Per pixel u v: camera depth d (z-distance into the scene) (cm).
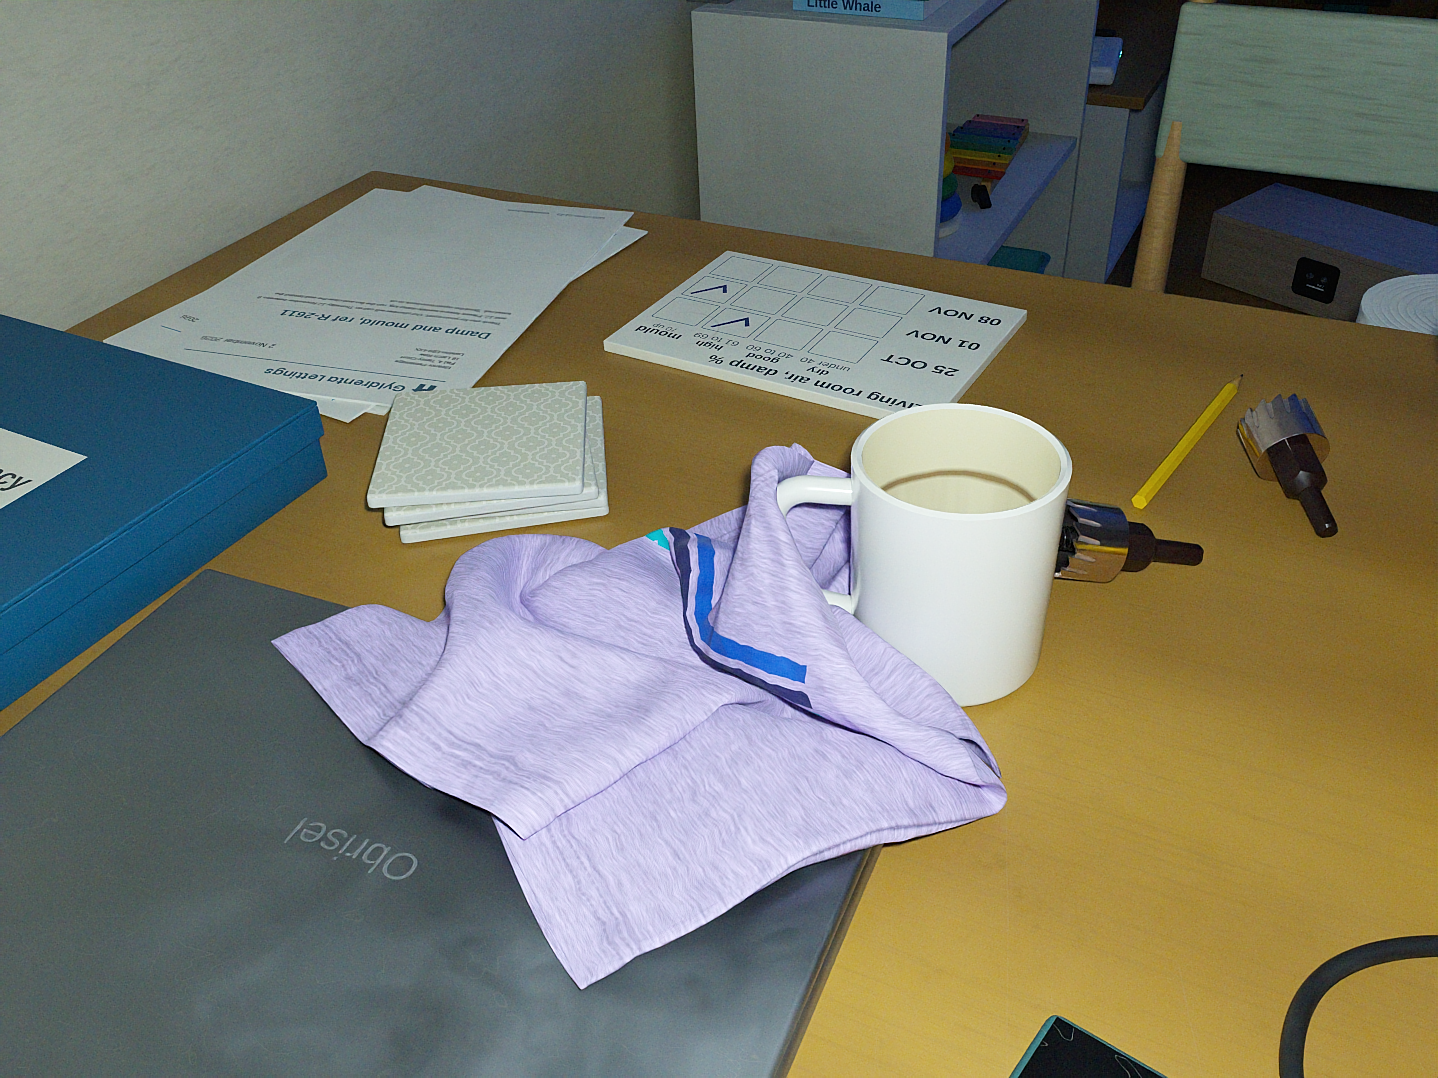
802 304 79.6
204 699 49.6
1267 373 71.9
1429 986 40.1
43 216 80.5
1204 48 107.9
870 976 41.1
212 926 40.8
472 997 38.3
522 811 42.5
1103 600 56.1
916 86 136.0
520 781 43.5
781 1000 37.9
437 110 112.1
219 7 88.8
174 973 39.4
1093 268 222.9
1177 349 74.6
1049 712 50.6
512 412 65.1
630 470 66.1
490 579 51.9
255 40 92.3
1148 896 43.3
